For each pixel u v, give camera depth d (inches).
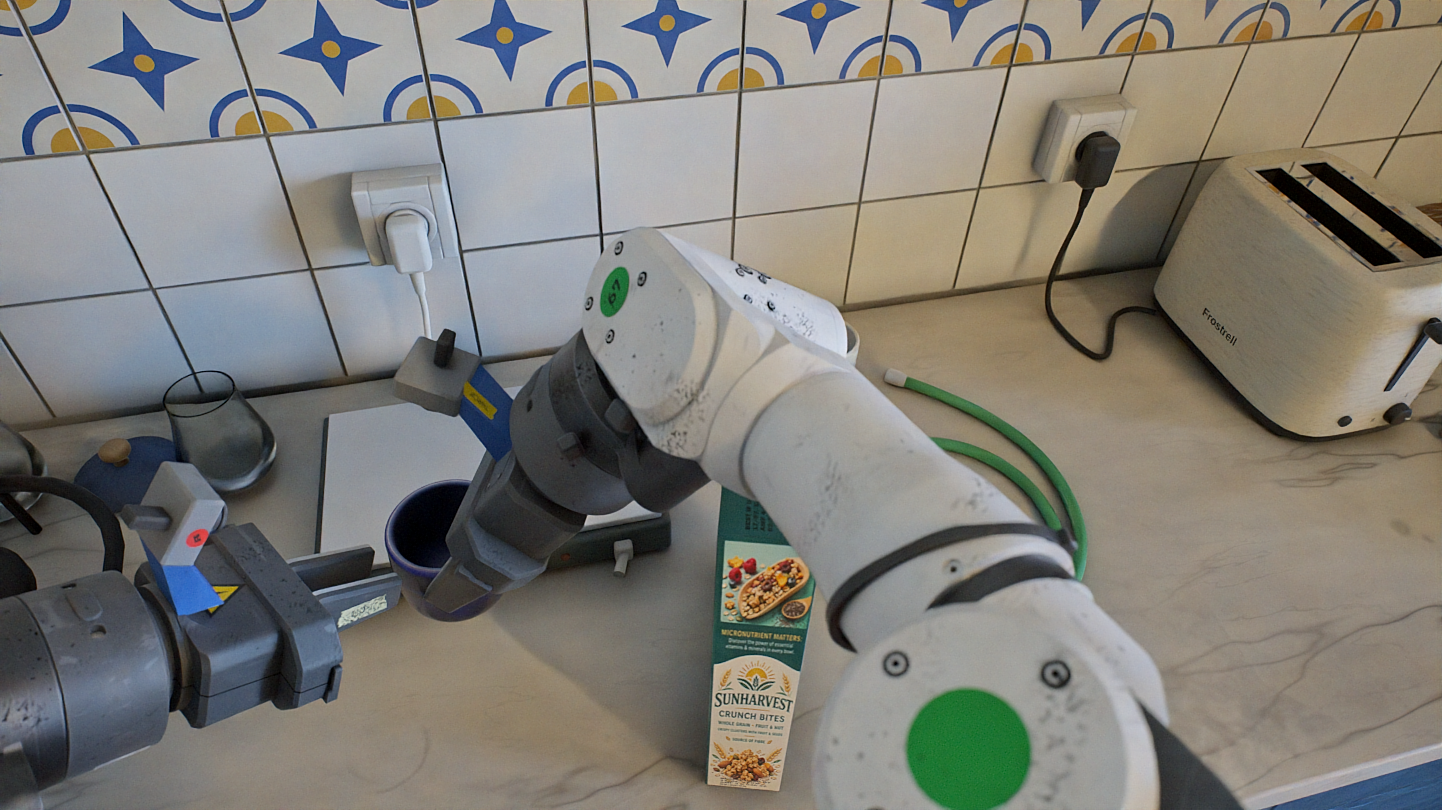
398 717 28.16
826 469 12.69
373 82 30.71
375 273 35.61
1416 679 29.92
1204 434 37.62
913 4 33.57
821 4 32.72
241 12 28.31
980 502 11.53
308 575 21.12
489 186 34.32
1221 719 28.77
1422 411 38.89
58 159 29.90
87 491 29.86
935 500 11.53
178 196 31.68
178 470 17.28
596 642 30.16
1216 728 28.55
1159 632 30.94
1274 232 35.81
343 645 29.86
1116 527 34.08
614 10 31.06
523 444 18.96
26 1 26.76
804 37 33.40
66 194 30.71
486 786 26.74
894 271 42.19
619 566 30.99
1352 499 35.33
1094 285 44.62
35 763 15.64
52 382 35.38
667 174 35.84
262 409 37.32
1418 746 28.29
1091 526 34.09
